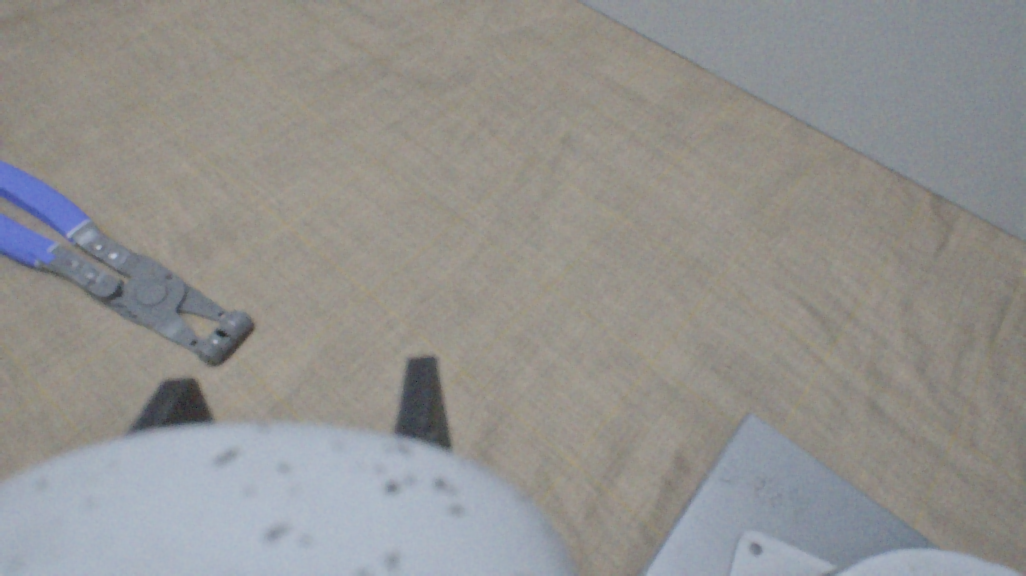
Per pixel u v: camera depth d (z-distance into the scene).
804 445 0.311
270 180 0.379
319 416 0.299
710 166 0.415
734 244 0.379
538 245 0.367
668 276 0.362
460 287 0.346
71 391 0.297
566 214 0.382
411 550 0.051
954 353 0.348
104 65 0.423
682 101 0.450
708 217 0.390
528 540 0.060
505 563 0.055
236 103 0.413
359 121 0.413
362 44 0.457
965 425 0.324
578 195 0.392
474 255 0.359
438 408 0.089
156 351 0.311
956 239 0.396
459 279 0.349
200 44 0.443
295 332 0.323
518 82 0.448
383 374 0.314
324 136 0.403
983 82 0.359
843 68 0.405
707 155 0.421
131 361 0.307
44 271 0.331
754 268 0.370
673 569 0.263
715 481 0.286
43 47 0.429
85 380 0.300
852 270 0.375
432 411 0.084
